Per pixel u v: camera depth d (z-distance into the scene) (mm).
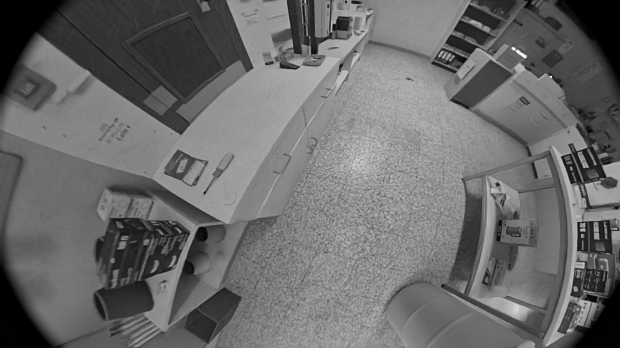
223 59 404
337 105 1280
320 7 343
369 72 1537
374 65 1628
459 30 1009
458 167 1013
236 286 753
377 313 658
